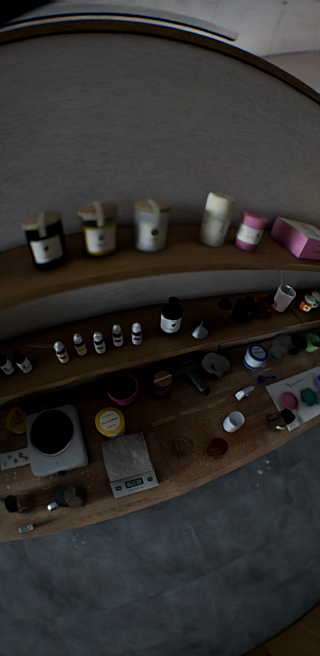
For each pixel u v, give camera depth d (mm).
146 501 773
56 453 729
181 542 1372
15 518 599
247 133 324
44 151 227
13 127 150
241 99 238
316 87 739
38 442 726
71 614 854
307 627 832
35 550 1079
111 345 622
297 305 924
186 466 875
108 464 786
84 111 191
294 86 194
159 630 919
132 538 1327
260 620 1026
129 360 607
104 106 196
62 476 751
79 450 763
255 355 1145
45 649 567
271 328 792
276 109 263
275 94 224
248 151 370
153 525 1412
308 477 1806
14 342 562
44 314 570
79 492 668
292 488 1731
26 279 307
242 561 1335
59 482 734
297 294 981
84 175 313
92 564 1145
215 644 877
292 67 694
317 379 1223
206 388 1059
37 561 1034
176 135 301
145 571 1199
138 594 1080
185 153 346
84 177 317
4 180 230
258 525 1519
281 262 490
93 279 341
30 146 203
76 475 768
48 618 771
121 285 621
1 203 266
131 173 352
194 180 416
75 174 302
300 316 880
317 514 1611
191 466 878
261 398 1127
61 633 719
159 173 374
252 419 1053
